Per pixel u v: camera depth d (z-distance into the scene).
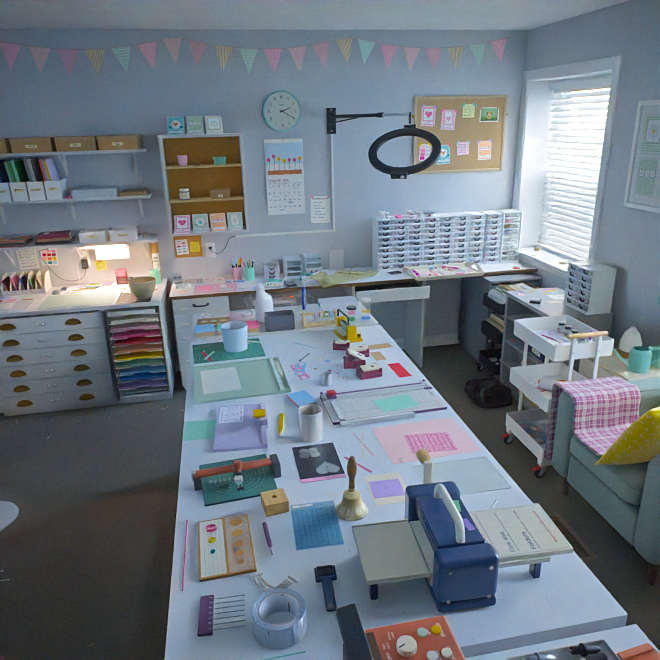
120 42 3.804
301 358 2.435
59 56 3.763
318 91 4.142
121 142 3.796
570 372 2.895
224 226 4.171
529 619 1.145
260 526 1.429
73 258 4.193
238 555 1.324
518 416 3.449
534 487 3.060
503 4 3.276
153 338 3.980
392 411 1.945
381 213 4.338
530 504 1.366
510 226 4.541
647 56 3.159
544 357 3.618
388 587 1.233
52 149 3.748
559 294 3.864
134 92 3.916
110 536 2.776
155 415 3.922
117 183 4.084
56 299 3.890
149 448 3.523
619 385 2.781
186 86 3.966
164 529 2.814
